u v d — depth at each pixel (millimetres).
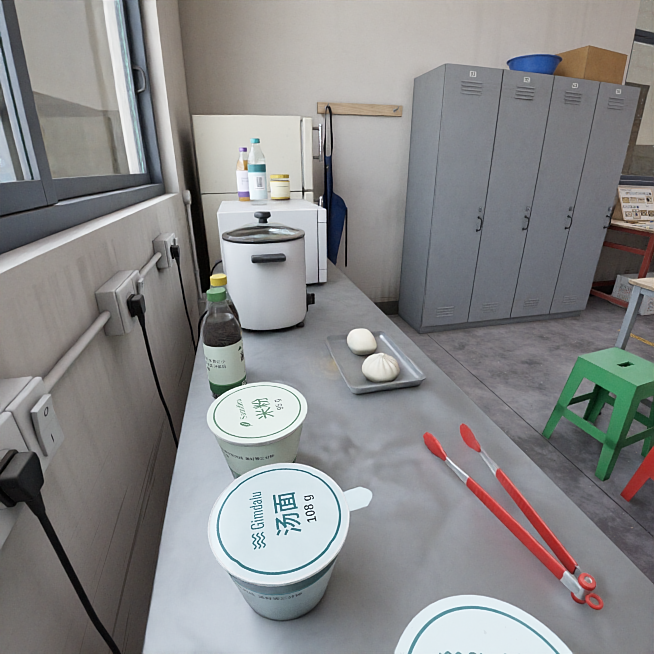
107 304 633
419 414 632
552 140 2421
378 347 860
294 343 890
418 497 471
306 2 2168
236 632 326
